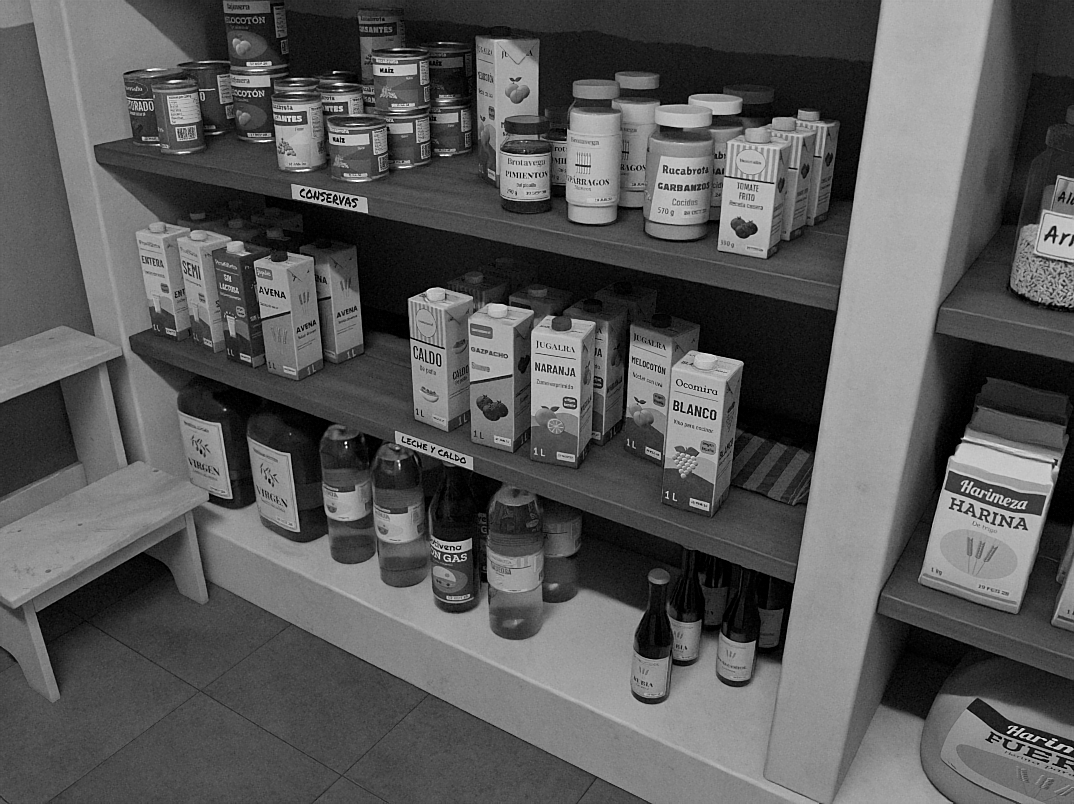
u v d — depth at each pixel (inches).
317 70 71.56
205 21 70.02
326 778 59.16
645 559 70.78
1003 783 47.85
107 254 68.32
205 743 61.54
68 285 75.15
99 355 68.42
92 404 71.96
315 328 64.66
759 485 52.57
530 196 48.83
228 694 65.56
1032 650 41.27
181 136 61.44
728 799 53.82
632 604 66.09
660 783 56.41
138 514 67.65
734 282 42.64
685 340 52.04
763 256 42.99
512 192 48.92
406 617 64.66
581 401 52.87
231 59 63.45
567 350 51.38
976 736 48.01
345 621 68.09
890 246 37.87
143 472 72.84
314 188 54.75
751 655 57.78
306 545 72.01
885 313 38.99
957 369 48.28
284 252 62.15
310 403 62.26
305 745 61.57
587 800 57.88
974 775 48.72
